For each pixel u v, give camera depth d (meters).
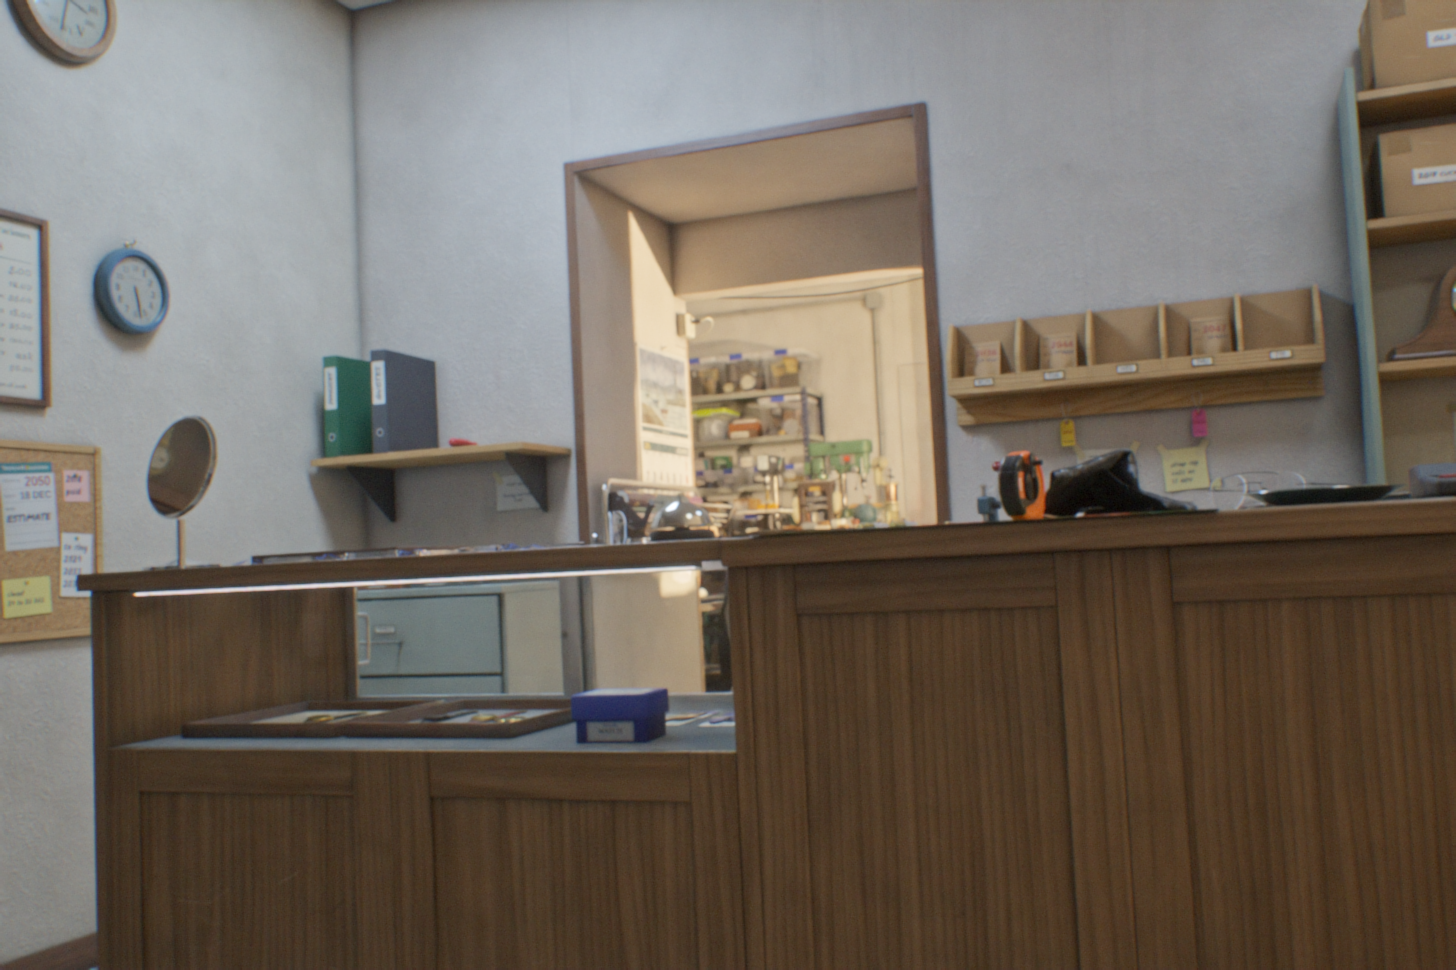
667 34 4.015
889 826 1.531
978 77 3.670
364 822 1.779
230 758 1.862
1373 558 1.359
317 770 1.810
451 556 1.732
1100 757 1.446
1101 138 3.545
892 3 3.768
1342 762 1.366
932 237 3.691
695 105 3.972
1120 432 3.497
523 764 1.698
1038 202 3.598
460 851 1.730
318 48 4.260
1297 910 1.375
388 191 4.350
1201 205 3.448
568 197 4.100
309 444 4.086
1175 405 3.431
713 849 1.601
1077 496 1.781
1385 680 1.355
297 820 1.823
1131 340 3.489
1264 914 1.386
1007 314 3.615
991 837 1.489
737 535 7.266
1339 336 3.319
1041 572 1.477
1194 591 1.419
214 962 1.863
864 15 3.796
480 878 1.718
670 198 4.443
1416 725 1.343
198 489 1.994
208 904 1.871
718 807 1.601
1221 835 1.404
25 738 3.074
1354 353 3.305
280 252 4.021
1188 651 1.423
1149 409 3.454
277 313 3.990
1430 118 3.250
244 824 1.855
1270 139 3.395
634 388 4.407
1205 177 3.447
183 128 3.678
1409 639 1.348
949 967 1.499
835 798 1.555
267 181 3.988
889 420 8.915
